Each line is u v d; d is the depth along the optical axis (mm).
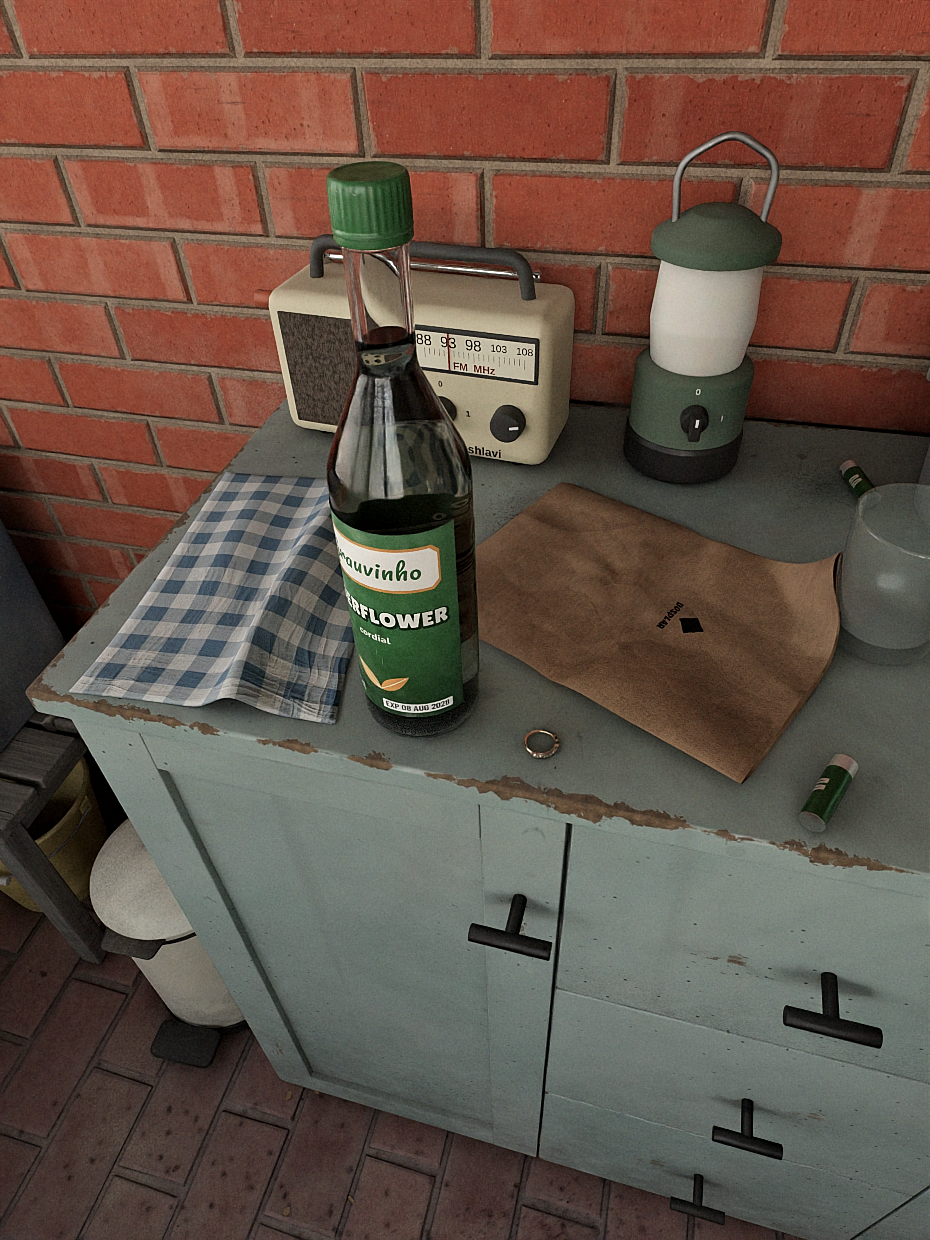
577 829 484
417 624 415
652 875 496
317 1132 1090
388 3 607
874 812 436
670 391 620
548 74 611
